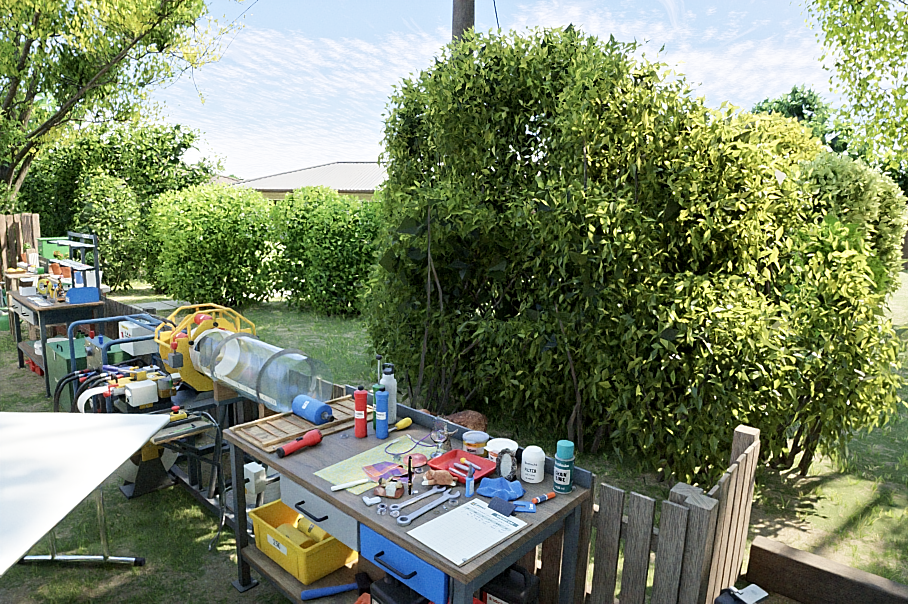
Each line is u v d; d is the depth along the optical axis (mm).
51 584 2370
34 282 8156
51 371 4522
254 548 2412
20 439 2200
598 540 2054
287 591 2156
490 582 1924
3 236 9337
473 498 1839
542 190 3618
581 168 3808
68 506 1723
